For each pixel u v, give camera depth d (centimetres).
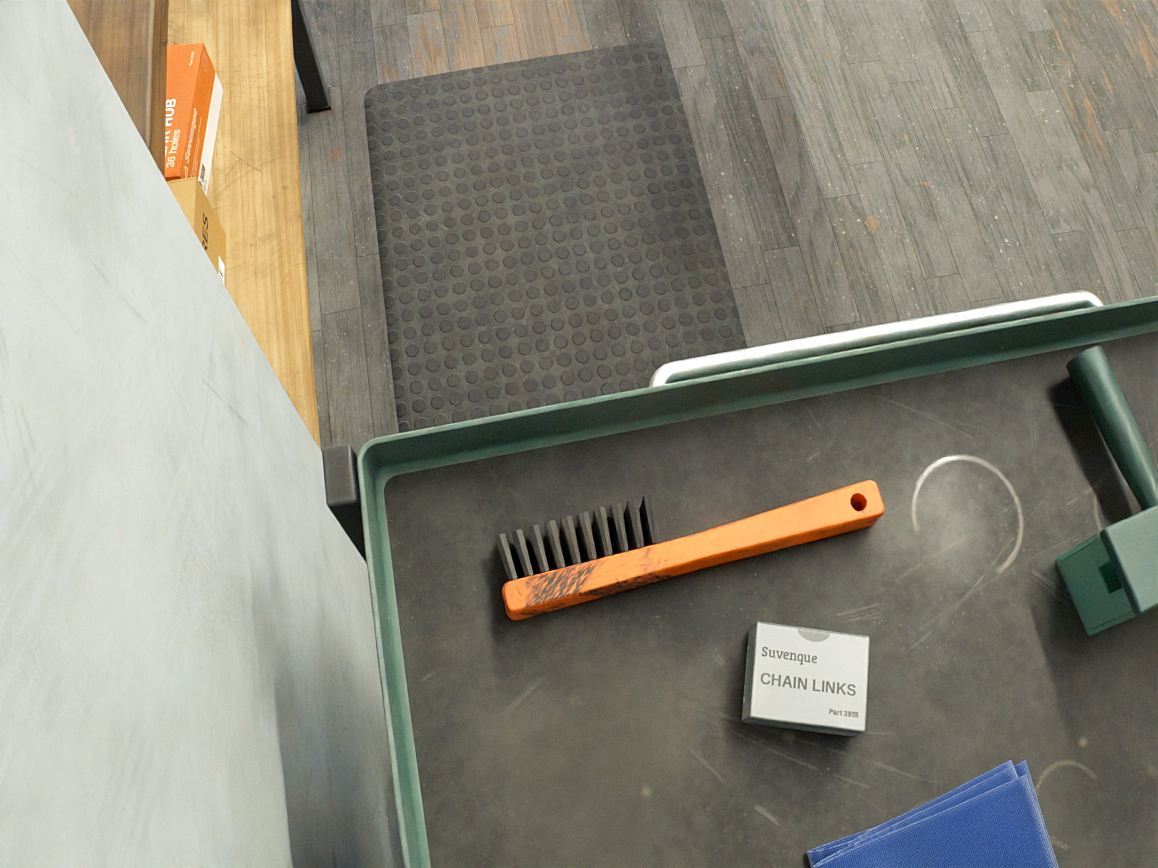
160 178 50.8
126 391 41.8
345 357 144.3
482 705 48.8
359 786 80.4
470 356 143.9
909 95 162.7
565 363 143.6
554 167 155.5
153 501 43.2
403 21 166.8
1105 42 168.5
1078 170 158.1
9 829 26.2
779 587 51.0
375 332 145.8
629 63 163.1
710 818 47.0
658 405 53.0
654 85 161.5
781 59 164.7
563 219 152.1
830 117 160.6
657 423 54.1
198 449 51.4
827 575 51.3
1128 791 47.3
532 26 166.5
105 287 40.8
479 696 49.0
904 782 47.6
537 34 165.9
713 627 50.3
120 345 41.8
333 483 48.7
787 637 47.8
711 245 150.9
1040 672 49.5
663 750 48.1
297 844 57.6
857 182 156.1
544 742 48.2
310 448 83.8
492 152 156.4
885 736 48.4
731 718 48.7
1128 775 47.6
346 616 88.3
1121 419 51.4
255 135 126.4
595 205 153.1
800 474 53.2
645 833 46.7
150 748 37.9
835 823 46.9
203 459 52.0
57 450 33.8
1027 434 54.2
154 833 36.6
